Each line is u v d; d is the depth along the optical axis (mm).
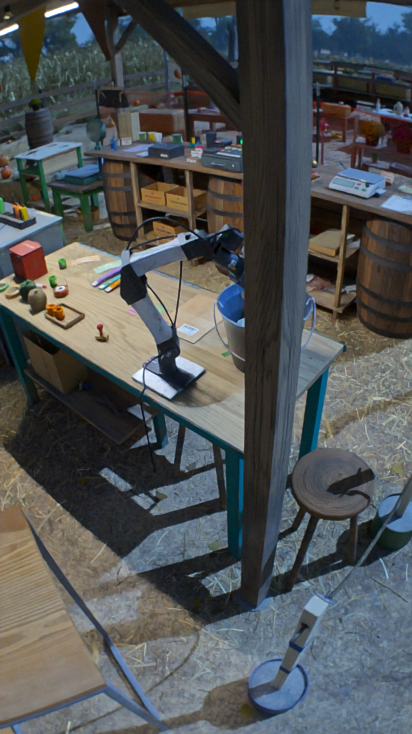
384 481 2192
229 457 1517
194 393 1598
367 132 4504
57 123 9456
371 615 1652
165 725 1300
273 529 1379
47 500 2210
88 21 810
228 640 1633
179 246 1342
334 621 1655
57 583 1848
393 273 2766
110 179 4089
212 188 3429
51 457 2432
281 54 564
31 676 705
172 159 3541
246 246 820
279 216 738
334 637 1598
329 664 1505
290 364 967
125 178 4031
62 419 2655
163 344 1551
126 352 1792
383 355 2954
